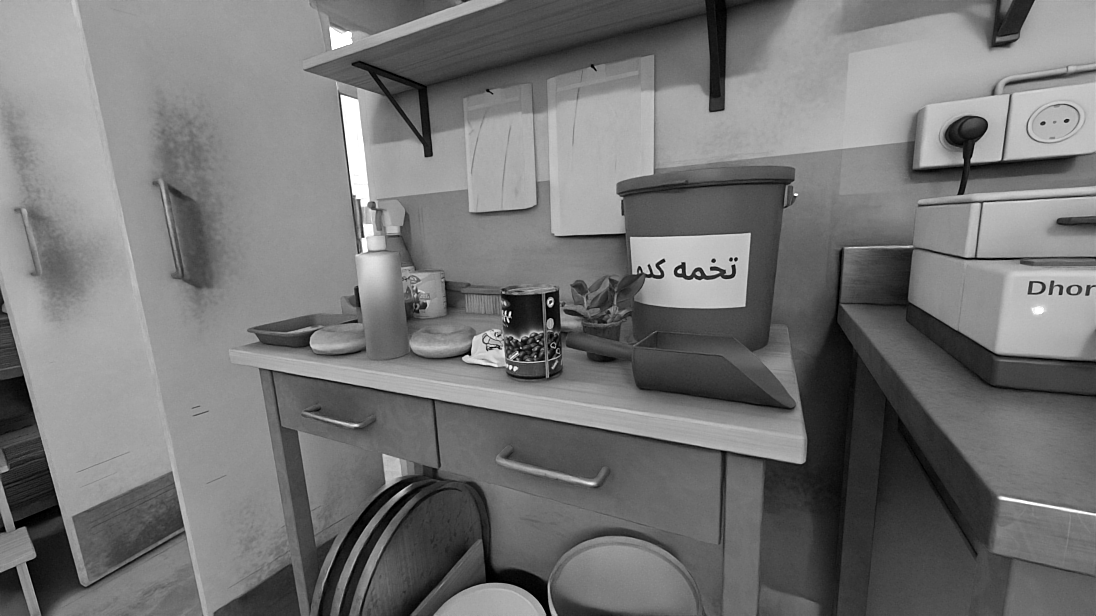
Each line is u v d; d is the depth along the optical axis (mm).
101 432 1326
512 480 560
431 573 952
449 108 986
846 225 684
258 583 983
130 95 763
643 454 468
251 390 948
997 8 563
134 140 770
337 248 1087
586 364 580
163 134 802
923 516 706
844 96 657
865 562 695
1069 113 530
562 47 826
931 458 300
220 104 870
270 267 964
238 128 898
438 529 969
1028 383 333
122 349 1367
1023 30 562
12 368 1495
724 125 738
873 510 677
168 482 1488
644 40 772
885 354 437
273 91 947
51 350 1224
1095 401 312
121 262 1360
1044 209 369
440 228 1059
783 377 498
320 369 654
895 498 719
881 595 755
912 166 635
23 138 1166
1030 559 216
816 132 681
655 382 454
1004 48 572
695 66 742
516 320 512
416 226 1093
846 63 649
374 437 674
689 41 740
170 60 804
